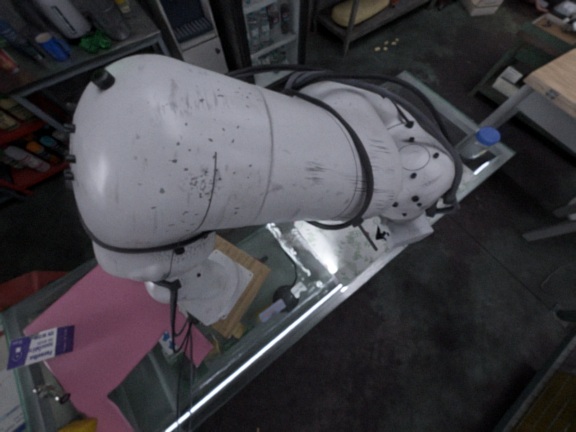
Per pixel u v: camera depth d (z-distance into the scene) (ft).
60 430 1.425
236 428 3.938
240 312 1.752
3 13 3.920
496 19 8.334
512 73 6.208
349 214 0.496
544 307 4.687
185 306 1.542
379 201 0.495
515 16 8.403
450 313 4.634
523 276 4.917
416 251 5.110
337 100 0.509
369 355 4.351
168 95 0.234
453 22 8.263
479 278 4.896
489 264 5.009
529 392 3.746
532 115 4.111
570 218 5.384
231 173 0.279
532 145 6.221
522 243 5.190
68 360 1.672
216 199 0.287
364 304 4.690
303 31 5.484
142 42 4.066
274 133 0.309
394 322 4.567
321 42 7.823
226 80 0.300
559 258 5.066
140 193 0.246
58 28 3.740
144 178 0.237
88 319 1.774
